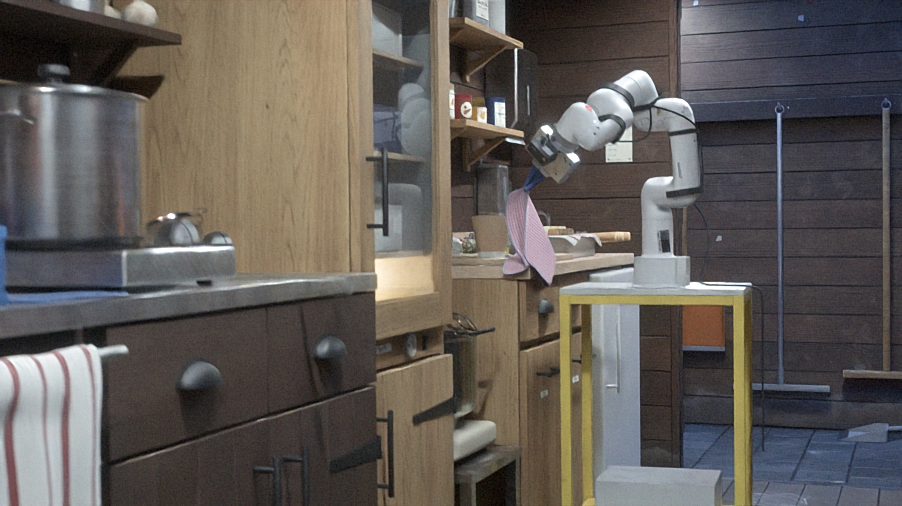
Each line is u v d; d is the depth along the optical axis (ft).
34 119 5.606
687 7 19.876
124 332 5.127
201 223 7.681
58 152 5.667
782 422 19.528
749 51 19.539
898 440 18.311
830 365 19.248
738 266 19.697
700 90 19.843
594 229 16.136
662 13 15.745
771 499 14.528
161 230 6.700
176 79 8.133
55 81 6.027
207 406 5.727
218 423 5.817
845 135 19.073
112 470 5.049
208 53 8.044
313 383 6.735
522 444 10.565
